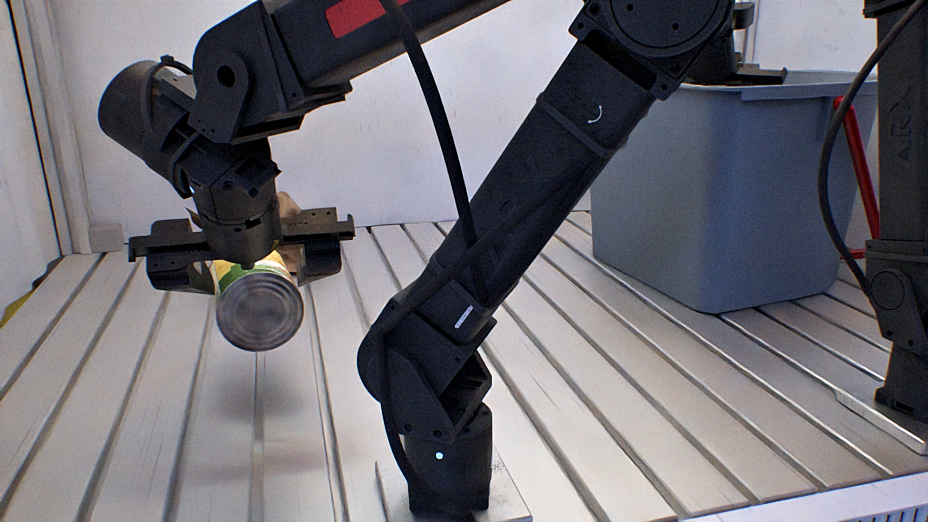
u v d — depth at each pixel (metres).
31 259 0.943
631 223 0.924
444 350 0.428
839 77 0.974
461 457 0.459
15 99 0.944
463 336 0.428
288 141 1.126
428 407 0.434
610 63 0.373
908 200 0.567
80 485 0.523
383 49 0.393
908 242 0.565
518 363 0.711
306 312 0.840
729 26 0.821
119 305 0.863
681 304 0.861
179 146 0.459
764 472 0.536
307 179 1.152
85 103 1.035
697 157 0.776
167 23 1.035
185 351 0.739
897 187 0.575
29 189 0.965
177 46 1.046
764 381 0.674
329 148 1.153
